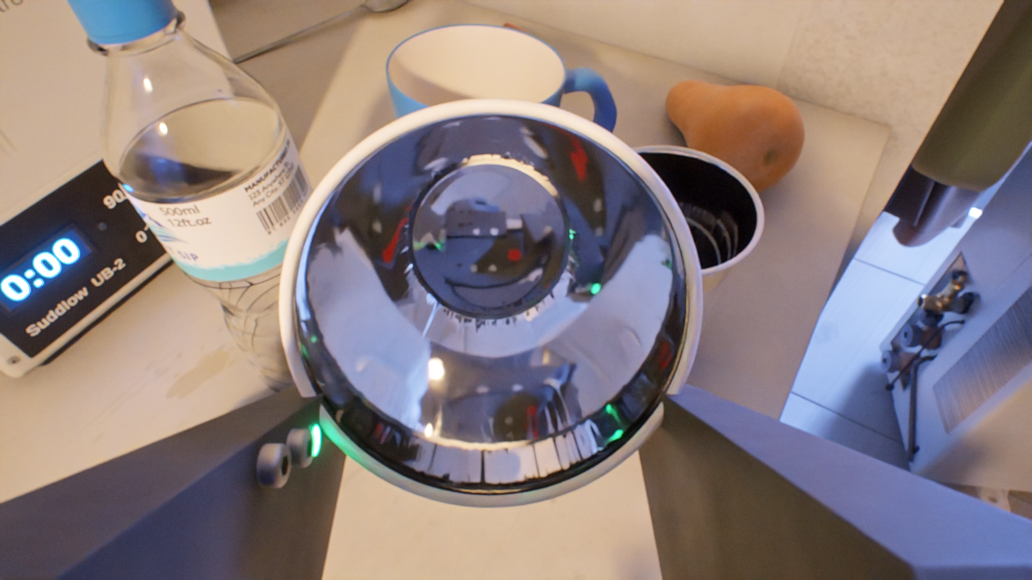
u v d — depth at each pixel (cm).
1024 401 91.2
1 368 30.7
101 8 16.9
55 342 32.3
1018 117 47.1
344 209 12.2
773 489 7.1
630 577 25.8
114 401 31.8
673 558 11.0
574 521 27.4
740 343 33.0
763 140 35.5
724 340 33.2
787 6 42.8
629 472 28.7
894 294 146.2
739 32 45.9
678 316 12.0
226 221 21.3
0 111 26.1
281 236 23.1
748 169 36.3
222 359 33.3
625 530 27.0
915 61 40.7
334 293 13.3
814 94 46.0
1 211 27.6
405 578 26.0
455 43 33.9
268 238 22.7
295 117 47.0
